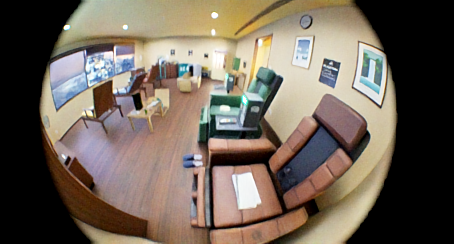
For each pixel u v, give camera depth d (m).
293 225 0.272
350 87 0.488
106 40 1.821
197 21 2.468
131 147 1.314
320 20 0.576
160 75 5.121
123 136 1.458
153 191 0.872
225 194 0.631
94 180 0.604
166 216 0.673
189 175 1.149
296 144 0.631
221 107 1.640
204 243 0.496
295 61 1.330
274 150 0.852
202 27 3.153
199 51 5.164
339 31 0.382
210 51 5.210
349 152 0.268
